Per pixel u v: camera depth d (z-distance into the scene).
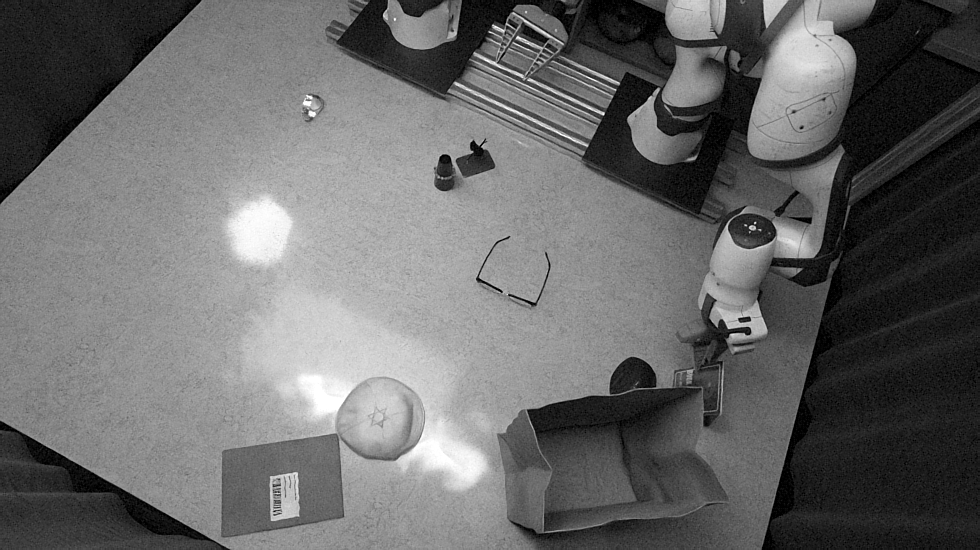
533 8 1.175
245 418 1.037
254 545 0.963
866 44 1.684
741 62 0.759
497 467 1.050
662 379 1.146
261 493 0.991
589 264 1.224
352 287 1.150
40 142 1.177
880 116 1.867
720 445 1.108
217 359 1.071
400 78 1.355
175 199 1.182
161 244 1.143
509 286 1.186
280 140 1.259
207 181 1.204
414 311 1.145
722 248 0.867
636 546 1.025
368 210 1.218
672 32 1.027
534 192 1.277
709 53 1.008
